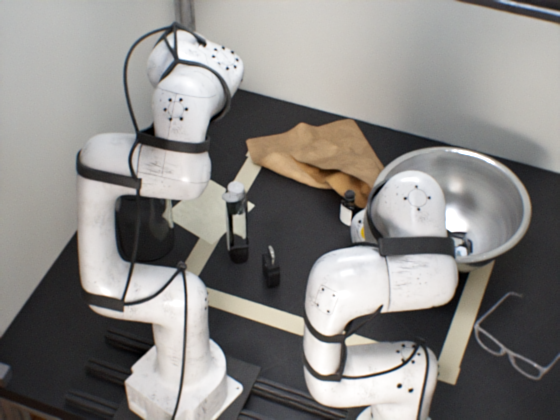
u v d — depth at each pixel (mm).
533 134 2013
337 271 1232
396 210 1258
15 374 1739
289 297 1848
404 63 2010
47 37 1659
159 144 1363
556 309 1831
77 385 1725
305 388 1721
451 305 1836
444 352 1769
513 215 1867
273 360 1758
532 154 2048
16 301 1807
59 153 1805
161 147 1363
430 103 2055
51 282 1869
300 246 1927
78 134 1852
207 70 1439
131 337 1765
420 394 1383
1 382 1709
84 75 1812
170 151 1363
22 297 1823
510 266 1896
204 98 1362
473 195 1941
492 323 1810
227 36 2131
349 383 1374
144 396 1593
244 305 1835
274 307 1833
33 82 1657
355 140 2096
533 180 2041
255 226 1960
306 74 2123
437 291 1240
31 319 1815
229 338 1788
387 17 1951
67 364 1752
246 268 1892
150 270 1488
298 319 1815
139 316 1484
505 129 2030
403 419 1437
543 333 1796
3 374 1706
